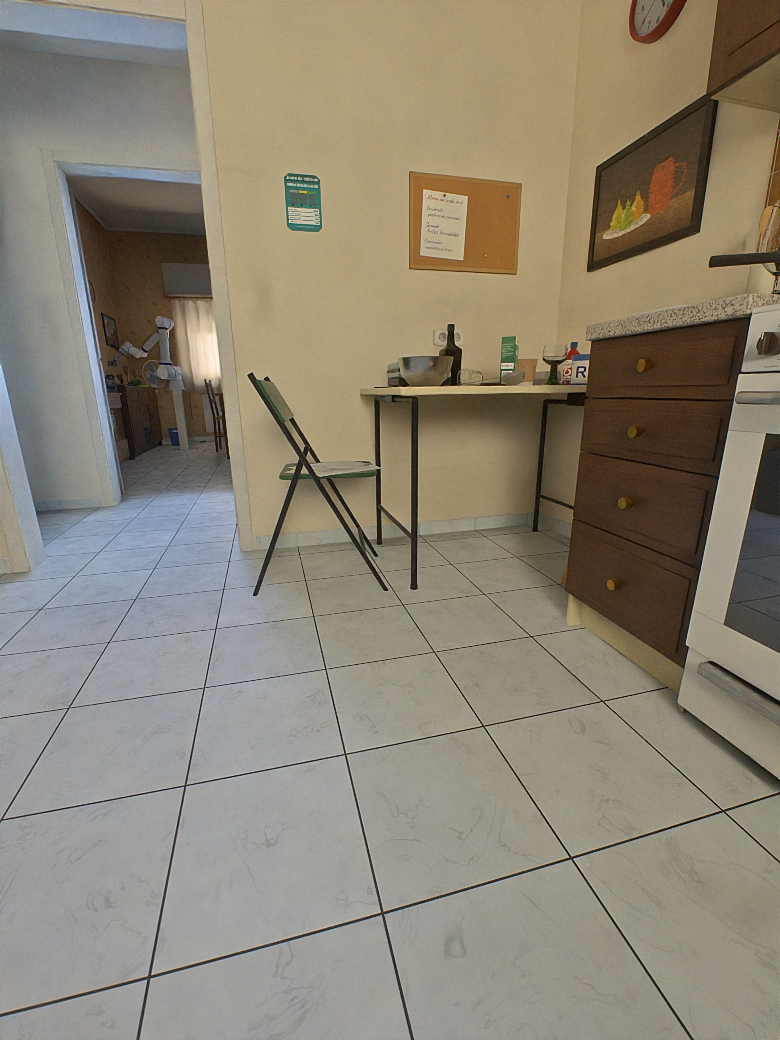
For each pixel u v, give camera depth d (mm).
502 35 1868
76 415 2945
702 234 1493
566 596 1667
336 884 698
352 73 1779
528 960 597
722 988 560
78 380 2894
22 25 1585
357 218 1929
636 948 606
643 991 561
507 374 1701
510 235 2089
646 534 1086
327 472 1669
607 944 612
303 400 2081
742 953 595
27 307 2722
